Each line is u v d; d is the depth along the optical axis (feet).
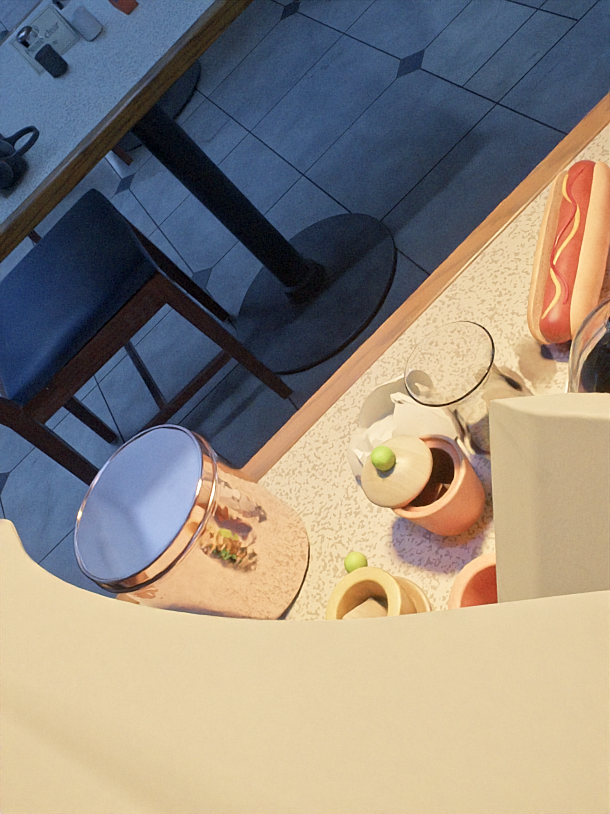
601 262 1.867
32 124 4.738
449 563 1.779
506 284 2.087
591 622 0.166
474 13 7.355
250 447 6.173
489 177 6.169
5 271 10.397
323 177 7.428
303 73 8.594
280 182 7.798
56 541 6.957
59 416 7.938
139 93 4.110
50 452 5.618
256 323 6.757
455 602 1.570
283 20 9.476
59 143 4.353
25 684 0.165
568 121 5.989
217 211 5.857
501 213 2.222
